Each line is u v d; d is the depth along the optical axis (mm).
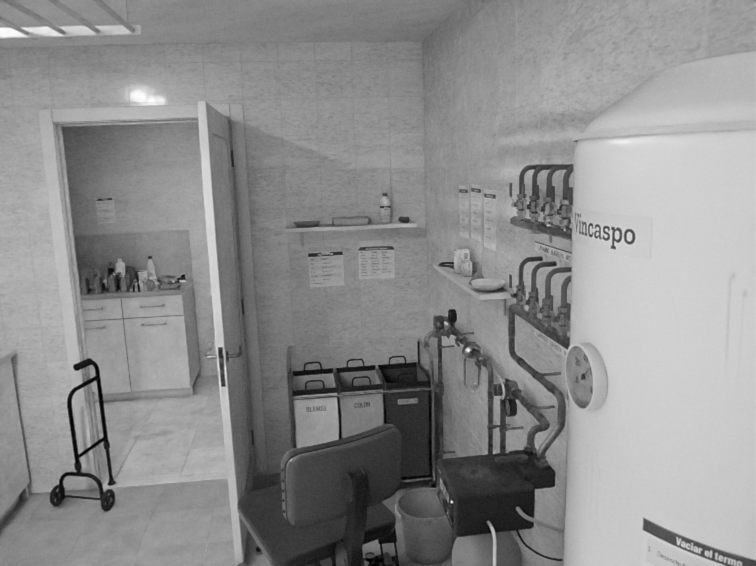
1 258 3361
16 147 3276
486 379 2622
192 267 5475
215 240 2603
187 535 3165
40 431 3553
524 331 2143
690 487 527
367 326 3718
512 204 1886
